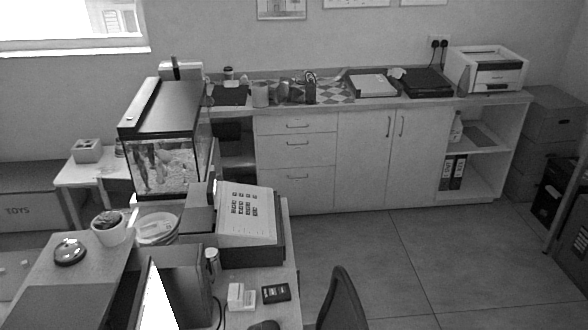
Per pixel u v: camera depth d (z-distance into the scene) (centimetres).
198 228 146.8
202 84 215.7
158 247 125.0
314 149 260.7
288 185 273.5
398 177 278.7
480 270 251.6
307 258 261.1
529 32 283.4
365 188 280.9
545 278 245.9
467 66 242.8
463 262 257.3
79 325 95.8
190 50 267.8
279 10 258.6
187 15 256.3
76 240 115.0
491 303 230.8
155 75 274.3
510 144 277.7
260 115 244.8
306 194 278.8
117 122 289.3
